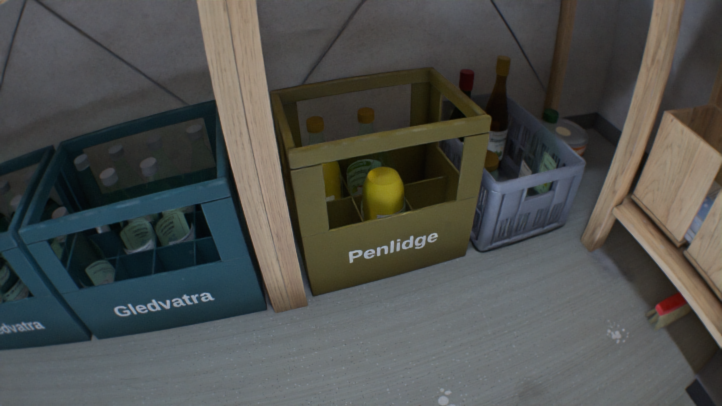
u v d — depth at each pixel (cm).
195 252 74.5
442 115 105.8
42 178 62.2
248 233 79.3
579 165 80.7
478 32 97.2
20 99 70.0
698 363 59.2
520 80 110.5
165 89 82.9
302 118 99.2
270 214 63.3
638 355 64.6
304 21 83.9
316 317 78.5
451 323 76.1
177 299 70.8
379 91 100.6
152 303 69.6
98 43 70.5
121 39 72.6
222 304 75.2
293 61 89.2
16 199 61.8
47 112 75.0
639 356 64.3
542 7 96.6
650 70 58.2
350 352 72.3
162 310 71.6
